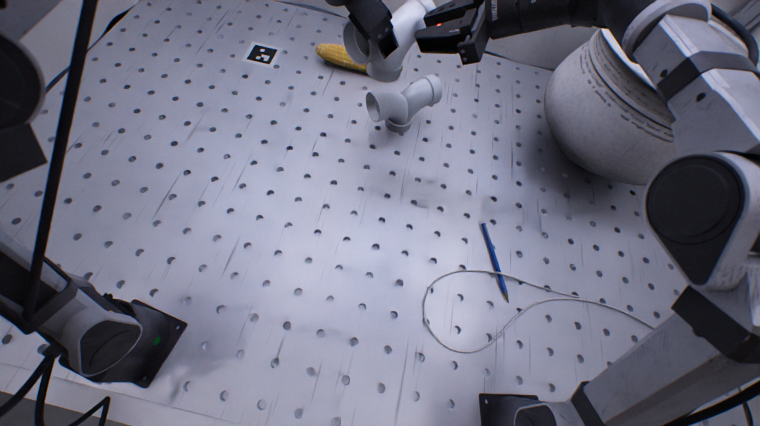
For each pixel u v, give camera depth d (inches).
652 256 23.61
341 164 23.85
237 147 23.40
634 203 25.71
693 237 7.38
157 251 19.31
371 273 20.49
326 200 22.33
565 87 21.82
